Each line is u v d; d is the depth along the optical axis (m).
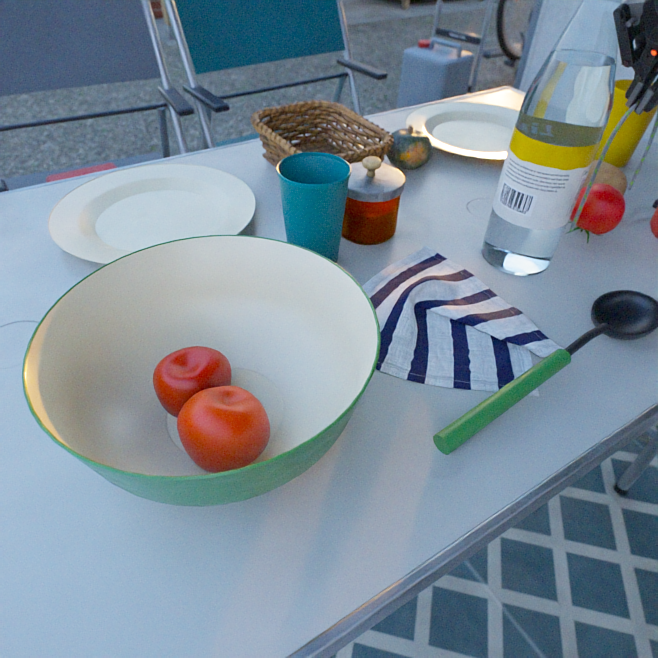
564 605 0.977
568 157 0.468
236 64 1.297
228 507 0.357
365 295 0.378
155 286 0.433
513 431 0.412
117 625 0.300
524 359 0.471
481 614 0.961
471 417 0.396
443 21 4.754
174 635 0.297
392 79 3.403
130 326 0.426
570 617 0.961
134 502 0.358
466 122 0.905
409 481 0.375
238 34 1.290
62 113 2.798
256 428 0.344
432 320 0.509
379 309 0.517
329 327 0.429
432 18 4.838
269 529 0.346
